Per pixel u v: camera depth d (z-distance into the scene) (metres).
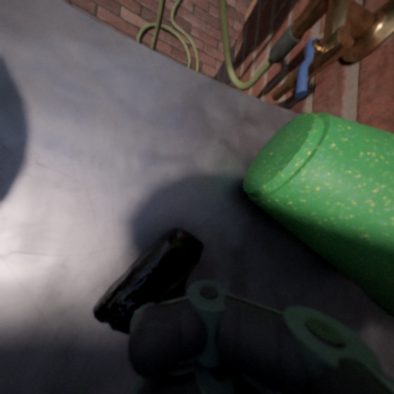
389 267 0.072
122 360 0.077
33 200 0.073
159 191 0.091
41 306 0.070
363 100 0.284
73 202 0.077
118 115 0.088
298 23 0.321
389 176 0.063
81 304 0.074
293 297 0.113
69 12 0.087
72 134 0.080
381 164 0.063
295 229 0.086
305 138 0.068
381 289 0.083
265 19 0.579
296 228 0.084
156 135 0.094
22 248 0.070
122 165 0.086
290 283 0.114
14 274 0.069
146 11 1.062
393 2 0.277
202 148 0.103
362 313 0.131
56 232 0.074
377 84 0.274
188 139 0.101
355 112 0.291
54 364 0.070
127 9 1.023
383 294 0.086
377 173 0.063
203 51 1.176
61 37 0.084
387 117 0.256
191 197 0.097
